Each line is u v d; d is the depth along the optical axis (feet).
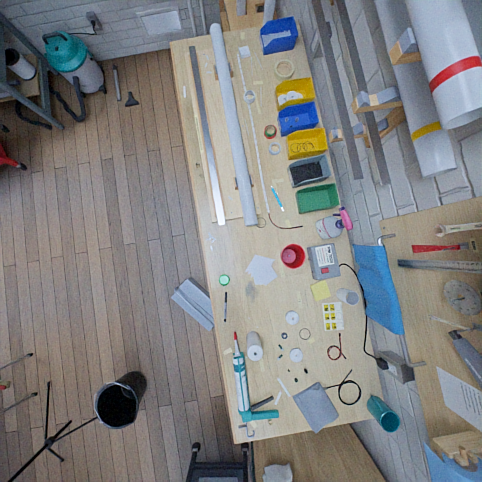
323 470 3.607
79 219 6.281
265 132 3.261
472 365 1.551
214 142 3.309
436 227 1.680
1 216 6.307
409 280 2.173
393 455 3.133
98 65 6.443
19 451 5.731
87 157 6.446
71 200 6.333
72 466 5.690
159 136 6.486
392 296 2.188
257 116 3.404
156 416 5.790
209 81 3.399
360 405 3.017
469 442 1.670
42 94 5.935
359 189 2.840
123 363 5.917
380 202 2.483
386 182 2.055
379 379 3.163
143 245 6.200
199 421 5.771
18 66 5.521
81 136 6.506
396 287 2.381
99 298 6.076
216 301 3.157
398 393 2.767
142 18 5.762
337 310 3.130
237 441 2.987
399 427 2.870
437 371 2.017
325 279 3.174
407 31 1.159
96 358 5.933
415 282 2.100
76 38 5.516
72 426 5.780
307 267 3.191
